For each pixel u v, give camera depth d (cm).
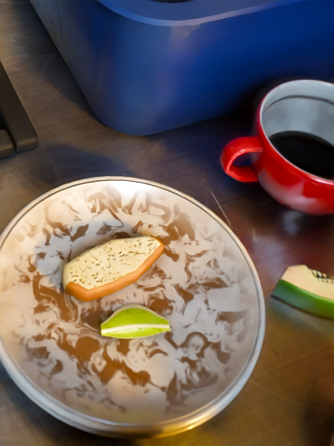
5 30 61.7
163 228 48.4
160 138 55.7
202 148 55.6
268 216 52.0
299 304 46.9
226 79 53.5
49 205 47.5
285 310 47.1
